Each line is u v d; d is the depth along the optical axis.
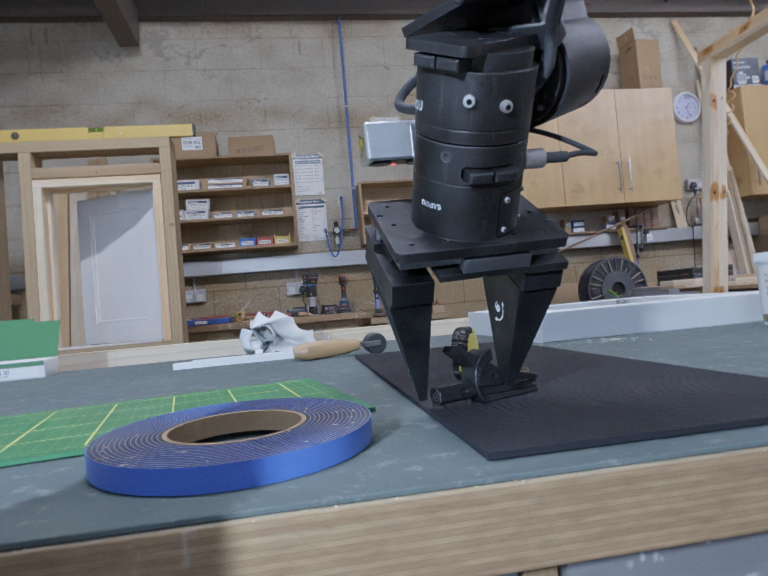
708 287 2.876
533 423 0.310
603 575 0.301
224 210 4.084
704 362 0.508
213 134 3.910
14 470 0.324
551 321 0.826
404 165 4.306
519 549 0.238
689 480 0.251
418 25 0.301
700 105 4.654
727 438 0.266
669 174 4.274
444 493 0.236
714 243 2.863
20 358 1.046
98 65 4.018
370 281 4.222
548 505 0.241
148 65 4.068
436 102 0.290
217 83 4.133
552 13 0.282
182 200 4.045
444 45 0.267
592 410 0.330
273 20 4.213
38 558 0.211
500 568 0.236
